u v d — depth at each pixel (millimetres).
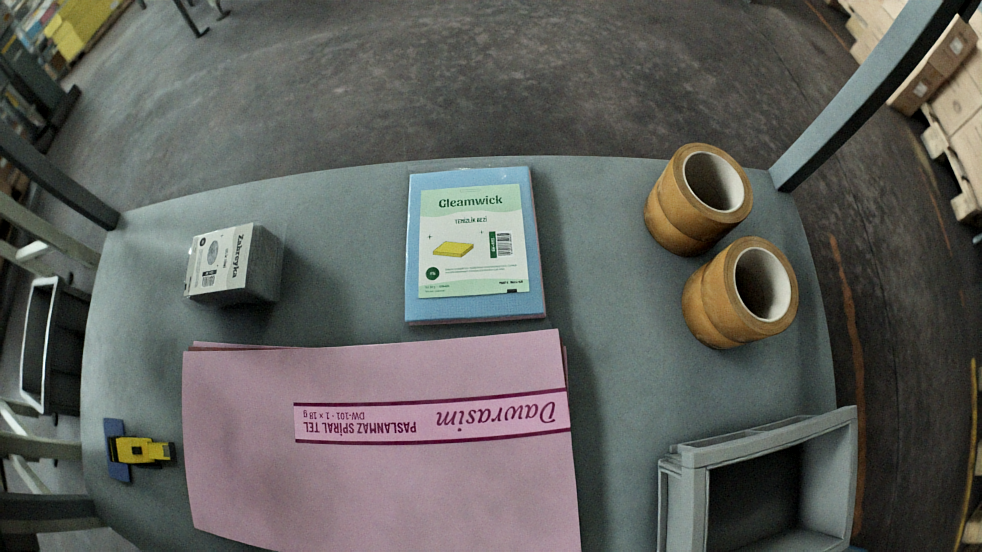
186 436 333
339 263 424
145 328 396
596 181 455
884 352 554
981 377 454
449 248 409
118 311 405
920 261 629
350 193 455
